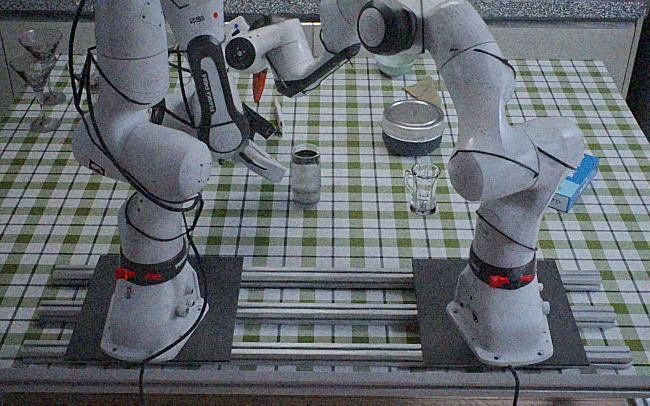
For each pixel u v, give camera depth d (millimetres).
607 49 2777
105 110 1410
